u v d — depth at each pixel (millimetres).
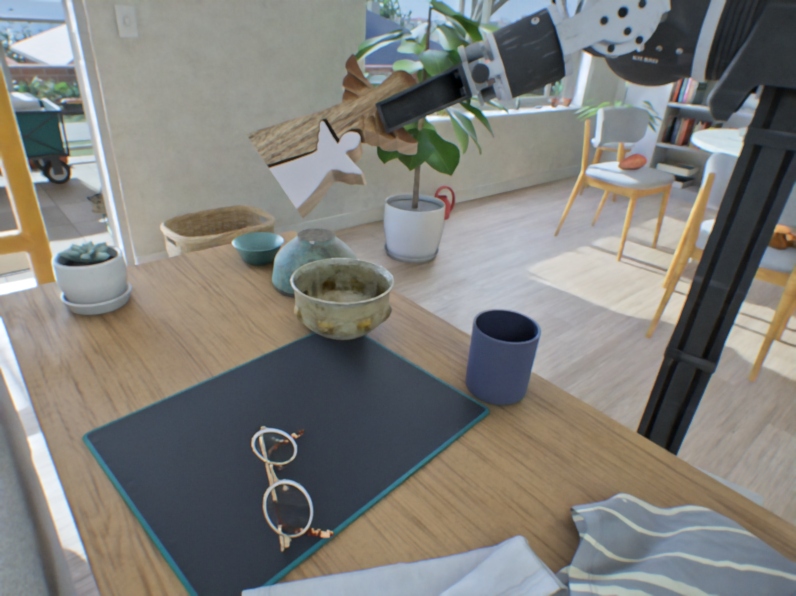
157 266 892
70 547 1234
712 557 421
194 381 622
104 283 725
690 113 4287
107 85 2117
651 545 450
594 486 514
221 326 734
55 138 3528
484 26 2440
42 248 1927
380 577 413
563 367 2027
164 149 2361
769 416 1834
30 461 959
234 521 451
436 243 2828
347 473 507
